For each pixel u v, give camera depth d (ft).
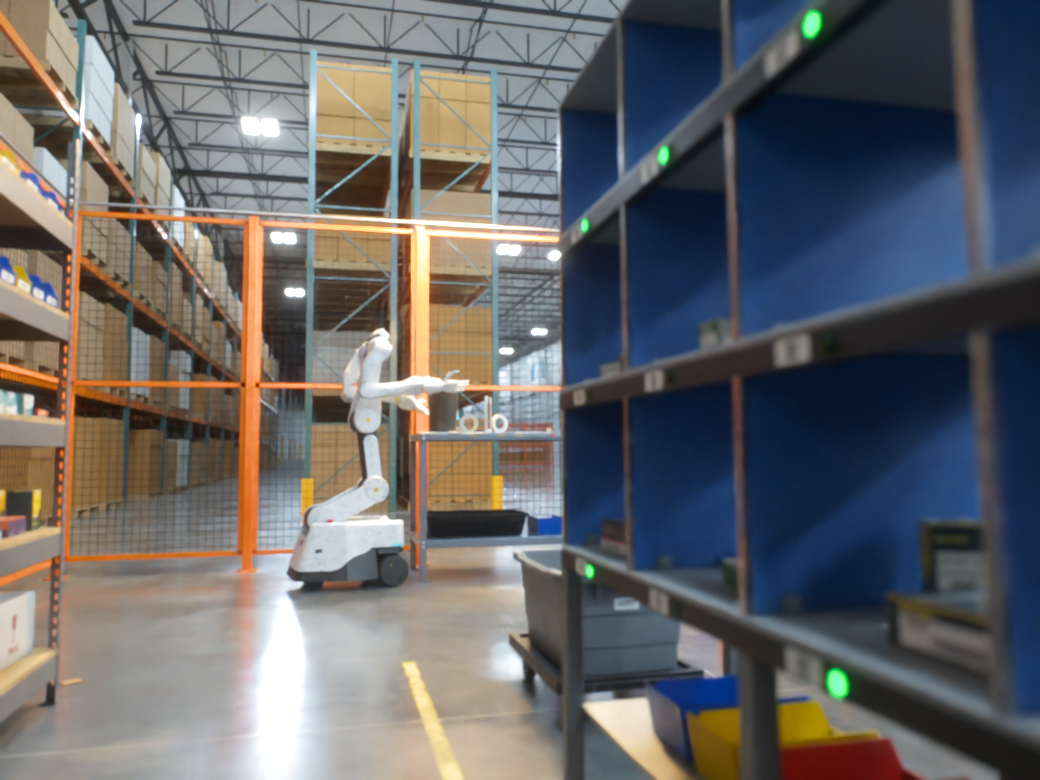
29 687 7.535
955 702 2.312
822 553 3.597
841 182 3.778
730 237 3.653
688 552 4.918
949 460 3.792
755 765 3.394
